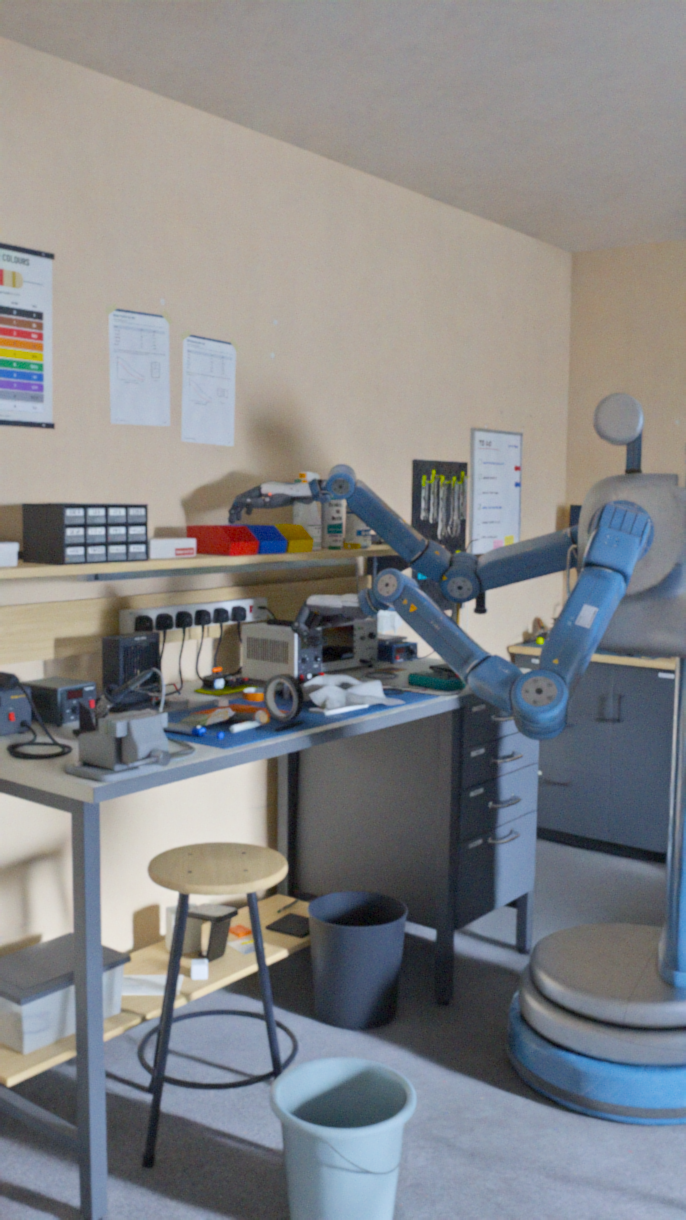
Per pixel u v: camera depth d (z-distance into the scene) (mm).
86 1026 2125
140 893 3133
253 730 2541
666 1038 2551
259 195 3310
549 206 4093
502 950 3566
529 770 3430
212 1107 2623
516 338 4549
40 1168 2366
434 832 3189
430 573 3117
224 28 2538
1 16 2471
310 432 3572
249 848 2595
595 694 4449
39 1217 2201
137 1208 2238
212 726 2579
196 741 2421
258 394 3369
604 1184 2335
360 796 3344
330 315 3609
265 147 3315
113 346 2919
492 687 2276
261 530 3141
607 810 4452
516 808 3382
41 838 2849
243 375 3313
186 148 3068
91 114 2807
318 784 3441
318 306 3559
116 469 2959
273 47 2647
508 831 3354
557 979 2702
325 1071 2313
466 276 4224
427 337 4049
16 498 2719
